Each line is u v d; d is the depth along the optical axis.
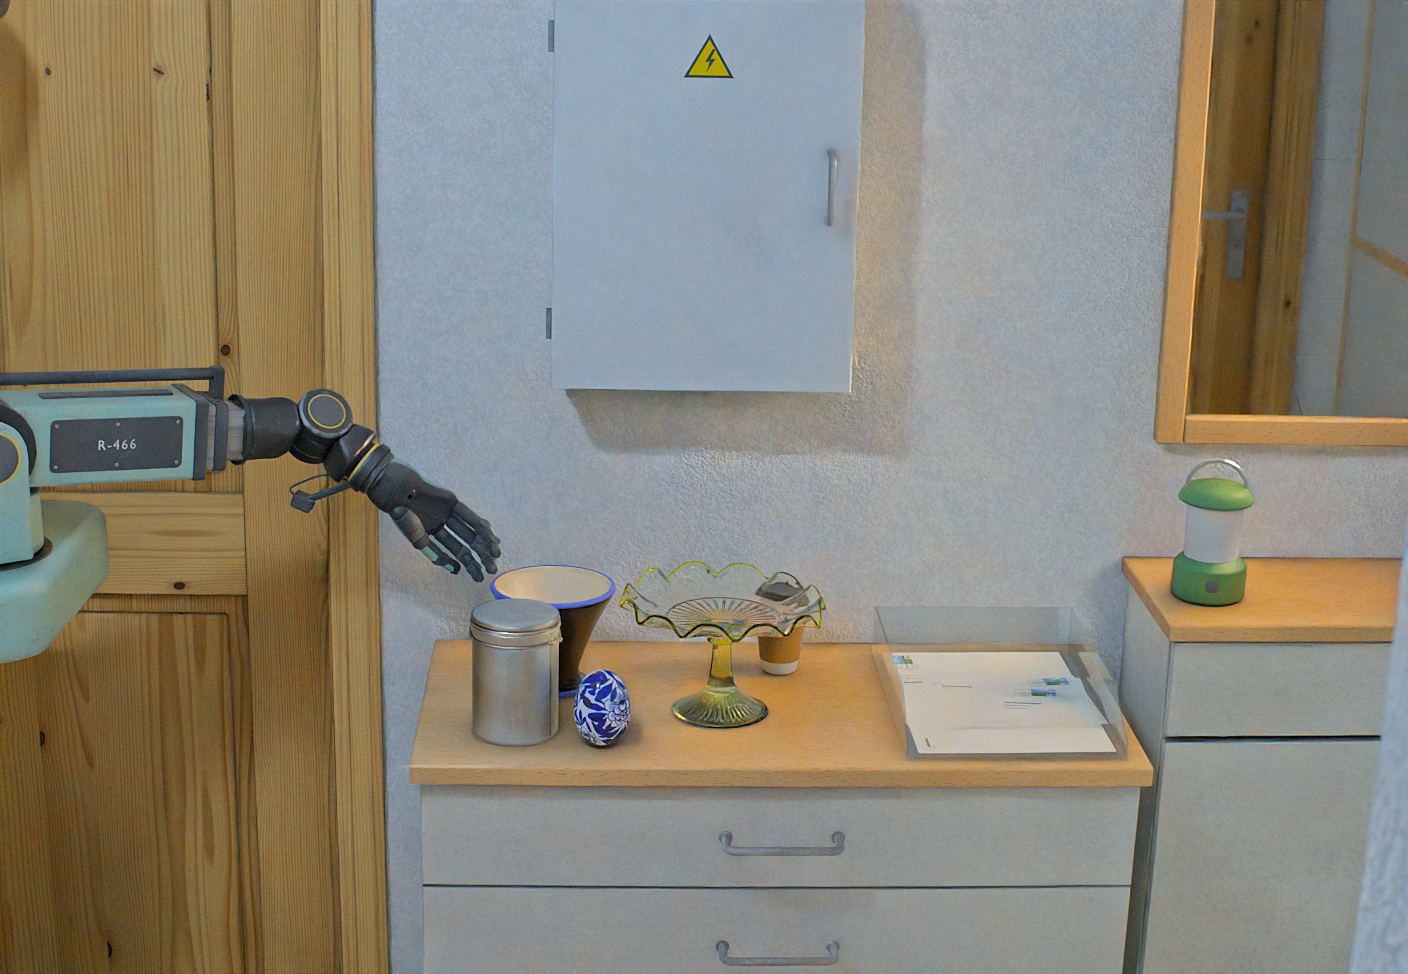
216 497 2.928
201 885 3.084
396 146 2.701
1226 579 2.676
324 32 2.647
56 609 2.446
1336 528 2.877
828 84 2.595
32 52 2.764
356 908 2.961
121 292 2.852
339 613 2.844
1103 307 2.786
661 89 2.590
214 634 2.983
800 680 2.758
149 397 2.523
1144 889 2.749
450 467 2.814
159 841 3.063
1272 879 2.727
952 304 2.778
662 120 2.600
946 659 2.819
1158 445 2.838
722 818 2.524
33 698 2.999
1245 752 2.678
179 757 3.030
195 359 2.879
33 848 3.060
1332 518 2.873
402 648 2.877
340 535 2.816
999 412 2.819
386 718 2.903
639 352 2.675
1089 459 2.840
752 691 2.719
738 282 2.656
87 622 2.972
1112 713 2.670
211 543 2.945
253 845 3.078
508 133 2.702
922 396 2.809
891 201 2.740
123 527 2.935
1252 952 2.754
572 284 2.650
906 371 2.800
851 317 2.672
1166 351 2.779
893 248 2.757
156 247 2.837
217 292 2.864
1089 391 2.815
